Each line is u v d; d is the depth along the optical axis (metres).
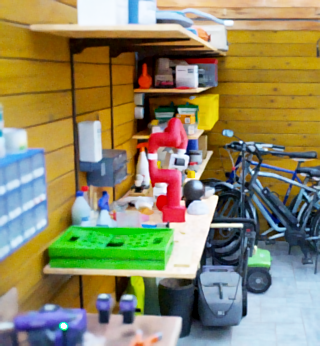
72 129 2.904
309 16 4.946
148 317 2.166
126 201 3.805
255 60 6.062
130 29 2.276
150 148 3.244
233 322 3.948
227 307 3.921
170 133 3.234
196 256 2.682
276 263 5.683
